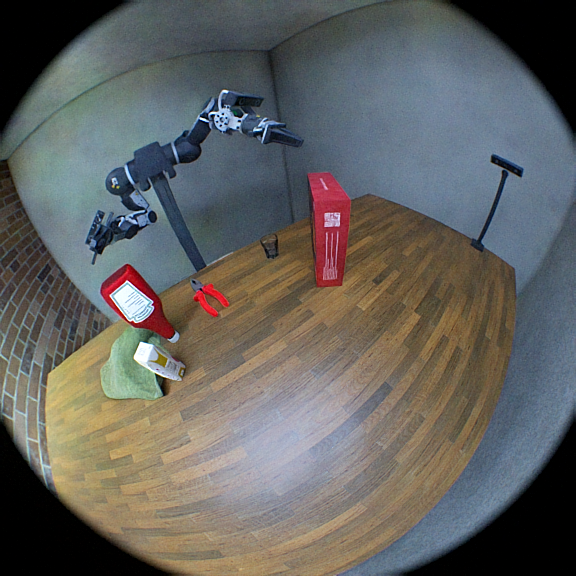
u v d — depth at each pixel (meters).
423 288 0.372
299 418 0.231
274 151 1.489
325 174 0.401
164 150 0.470
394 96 0.544
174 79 0.631
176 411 0.241
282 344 0.332
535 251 0.310
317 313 0.372
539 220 0.247
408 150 0.702
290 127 1.280
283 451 0.193
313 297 0.404
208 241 1.622
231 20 0.291
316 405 0.243
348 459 0.171
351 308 0.369
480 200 0.509
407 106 0.535
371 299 0.377
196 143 0.507
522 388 0.167
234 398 0.263
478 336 0.248
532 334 0.240
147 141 0.830
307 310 0.381
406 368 0.256
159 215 1.206
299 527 0.090
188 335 0.365
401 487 0.111
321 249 0.343
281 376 0.286
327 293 0.407
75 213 0.700
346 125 0.899
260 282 0.459
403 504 0.085
